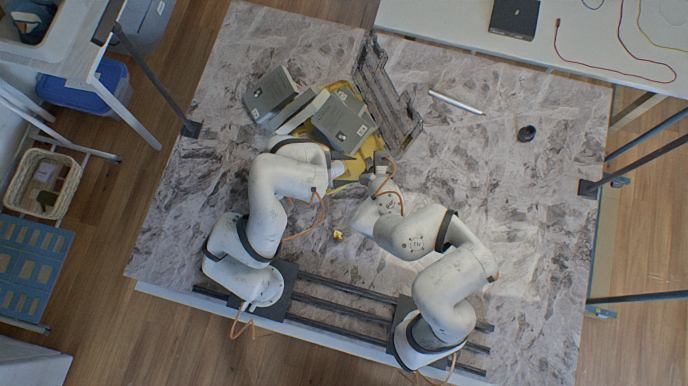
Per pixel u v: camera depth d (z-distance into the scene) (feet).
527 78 5.388
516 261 4.817
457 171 5.087
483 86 5.364
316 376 6.873
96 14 5.534
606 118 5.245
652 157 3.956
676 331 7.009
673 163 7.732
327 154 4.188
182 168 5.118
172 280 4.788
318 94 4.695
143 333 7.055
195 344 7.007
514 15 5.520
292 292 4.682
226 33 5.579
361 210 3.872
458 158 5.127
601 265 7.272
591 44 5.526
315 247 4.871
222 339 7.024
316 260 4.834
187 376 6.885
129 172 7.756
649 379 6.830
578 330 4.627
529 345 4.592
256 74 5.426
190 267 4.823
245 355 6.959
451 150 5.154
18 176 7.089
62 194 6.964
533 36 5.442
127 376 6.891
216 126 5.252
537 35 5.564
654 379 6.829
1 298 6.839
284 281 4.693
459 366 4.492
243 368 6.910
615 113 6.882
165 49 8.386
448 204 4.987
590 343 6.971
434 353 3.211
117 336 7.046
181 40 8.434
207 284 4.775
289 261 4.833
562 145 5.160
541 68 8.229
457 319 2.843
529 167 5.093
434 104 5.307
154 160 7.811
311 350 6.972
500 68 5.425
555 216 4.943
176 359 6.951
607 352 6.935
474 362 4.553
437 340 3.220
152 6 7.946
